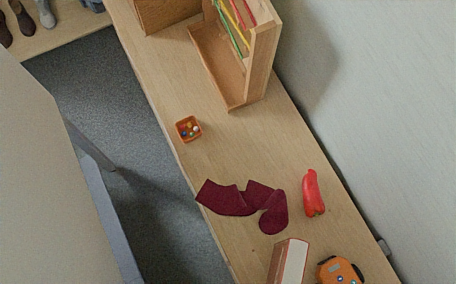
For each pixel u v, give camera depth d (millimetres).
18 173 656
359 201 1056
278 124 1107
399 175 805
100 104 1958
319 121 1069
